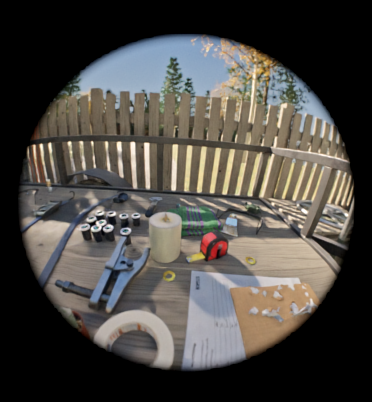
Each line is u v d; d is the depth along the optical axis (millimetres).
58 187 823
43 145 1249
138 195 789
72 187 845
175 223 352
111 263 287
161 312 256
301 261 394
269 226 583
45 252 349
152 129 1224
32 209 554
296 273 354
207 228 499
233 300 282
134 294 284
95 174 889
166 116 1184
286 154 624
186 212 584
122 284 272
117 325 206
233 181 1400
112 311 233
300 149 1269
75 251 371
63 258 344
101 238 421
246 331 224
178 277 334
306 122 1171
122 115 1176
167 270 351
